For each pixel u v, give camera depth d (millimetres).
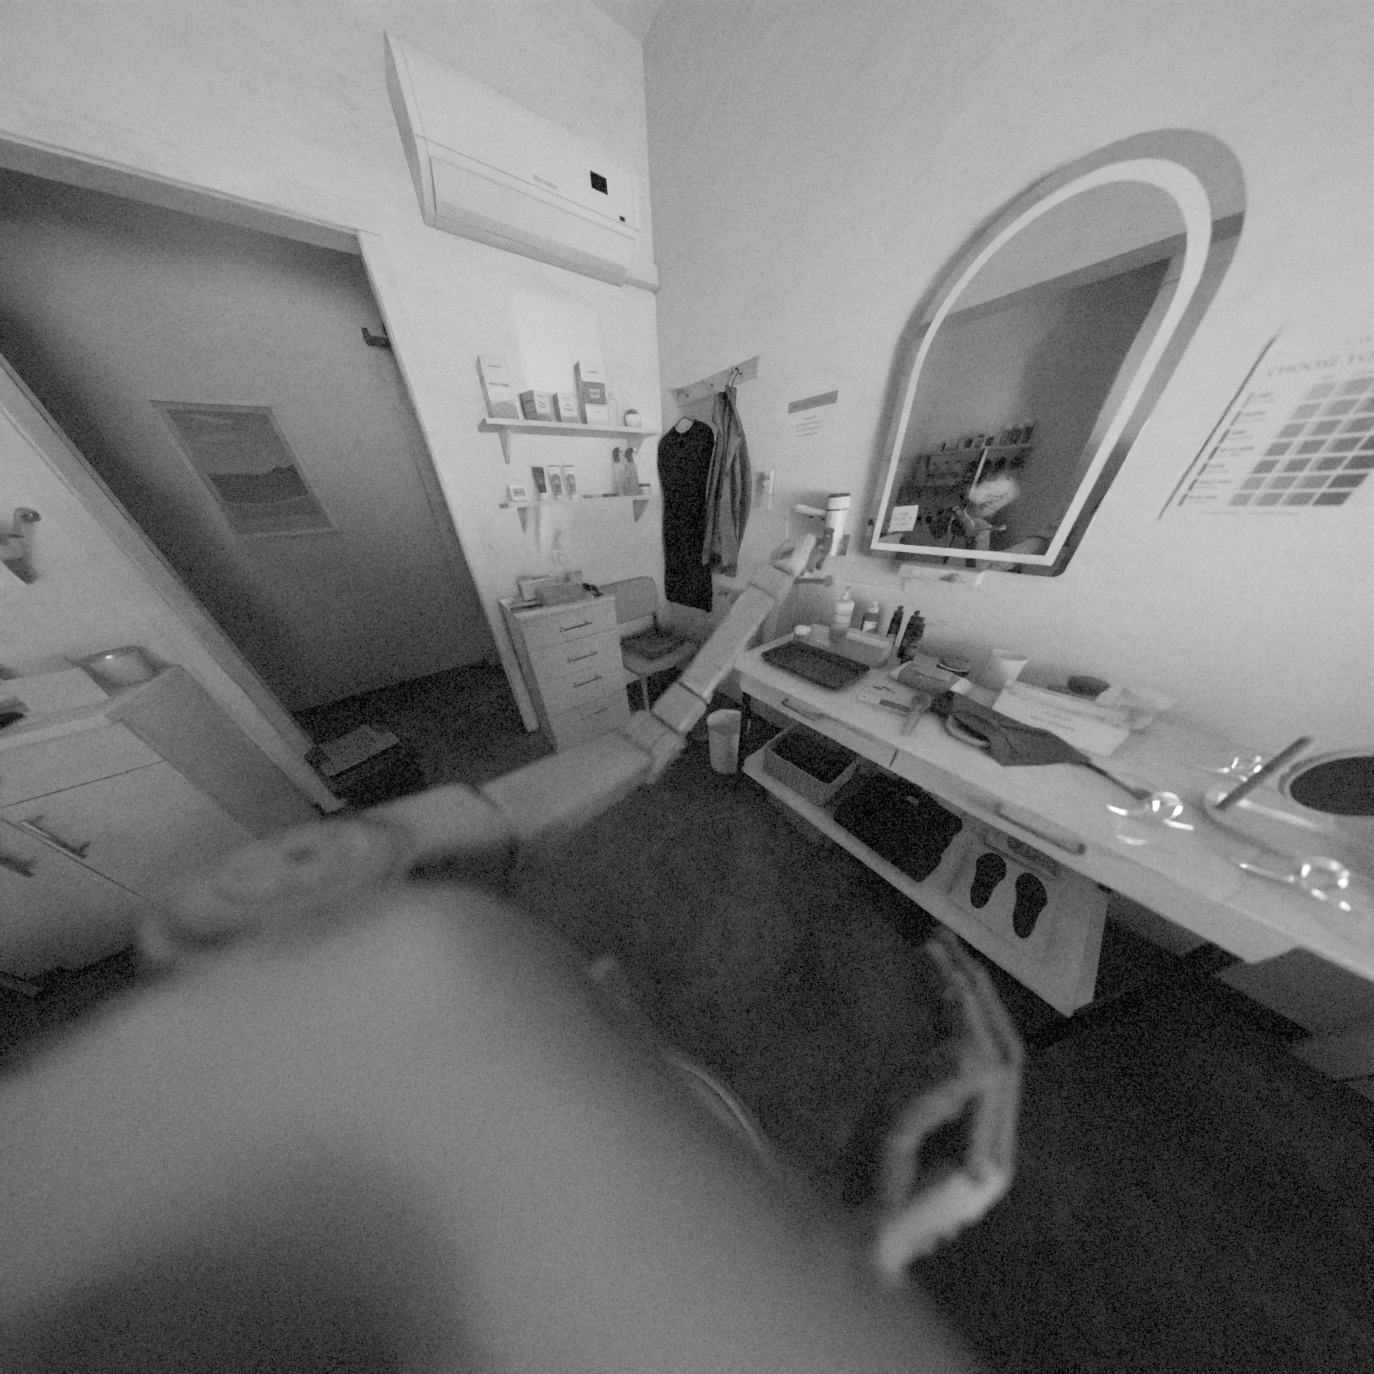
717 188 1180
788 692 983
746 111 1030
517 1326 52
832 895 1162
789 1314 61
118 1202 58
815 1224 83
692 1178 76
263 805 1239
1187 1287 546
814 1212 88
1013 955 826
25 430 826
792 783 1327
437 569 2500
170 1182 60
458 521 1455
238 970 96
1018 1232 602
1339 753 466
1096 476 731
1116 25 558
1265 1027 802
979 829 1141
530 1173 67
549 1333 52
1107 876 580
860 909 1117
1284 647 633
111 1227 56
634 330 1577
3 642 918
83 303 1358
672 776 1711
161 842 1006
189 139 806
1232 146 521
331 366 1823
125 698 916
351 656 2388
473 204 1040
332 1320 53
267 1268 55
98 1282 52
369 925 113
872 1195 234
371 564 2260
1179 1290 545
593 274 1377
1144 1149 670
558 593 1514
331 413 1891
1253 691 676
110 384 1462
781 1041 850
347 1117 69
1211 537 658
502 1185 65
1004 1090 222
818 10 831
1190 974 546
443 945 112
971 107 705
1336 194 477
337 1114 70
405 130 932
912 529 1045
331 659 2325
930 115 752
